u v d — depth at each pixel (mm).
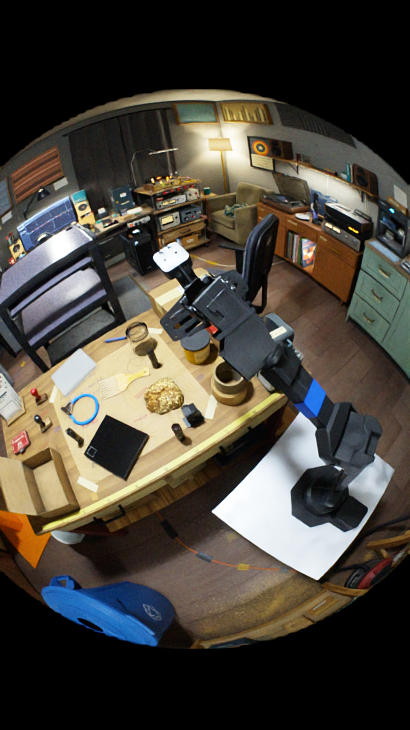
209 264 2644
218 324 303
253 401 775
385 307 1476
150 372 875
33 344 1321
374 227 1498
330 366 1788
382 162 603
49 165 1362
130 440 727
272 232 1191
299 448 762
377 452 1348
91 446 724
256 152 1986
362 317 1775
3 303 1013
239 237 2491
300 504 649
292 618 605
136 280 2634
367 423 345
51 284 1141
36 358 1387
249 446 1198
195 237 2723
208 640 631
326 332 1971
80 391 865
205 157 2341
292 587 926
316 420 341
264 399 774
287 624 556
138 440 725
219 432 733
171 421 768
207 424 751
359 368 1741
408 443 1299
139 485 665
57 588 496
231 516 671
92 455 708
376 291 1487
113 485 669
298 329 2019
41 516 561
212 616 857
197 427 750
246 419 745
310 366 1812
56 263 1111
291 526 620
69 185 1808
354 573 771
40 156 1134
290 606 803
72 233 1323
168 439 738
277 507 665
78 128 1085
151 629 448
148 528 1308
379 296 1483
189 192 2197
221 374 793
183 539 1254
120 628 368
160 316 986
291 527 618
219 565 1127
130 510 1110
